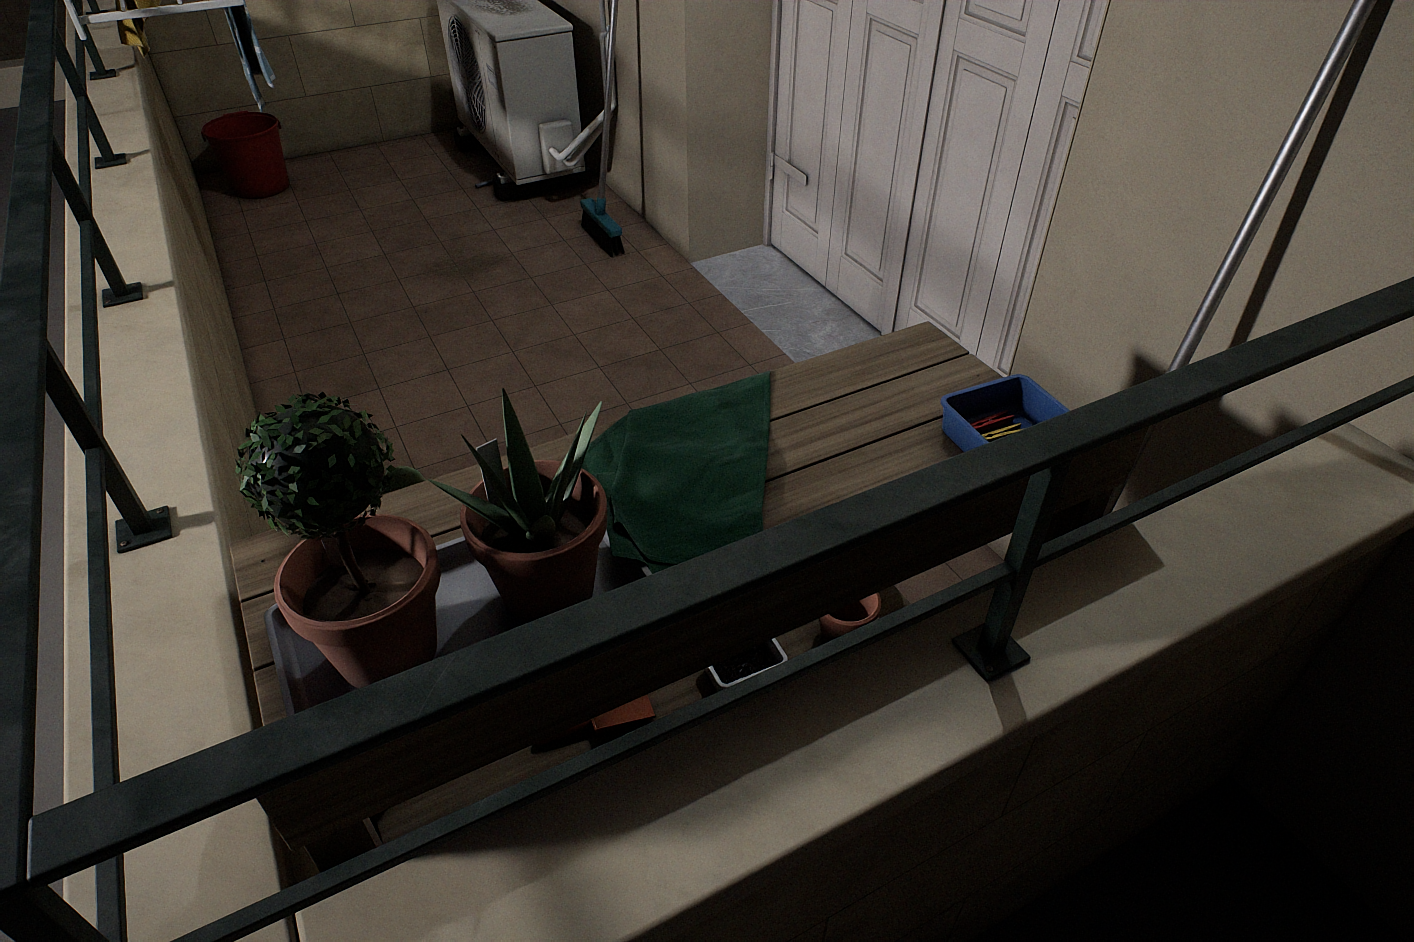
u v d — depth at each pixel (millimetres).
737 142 2947
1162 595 1038
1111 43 1423
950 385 1251
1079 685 946
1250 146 1279
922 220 2444
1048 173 2022
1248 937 1467
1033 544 852
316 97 3725
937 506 709
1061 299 1683
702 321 2859
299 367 2665
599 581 974
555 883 790
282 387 2591
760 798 850
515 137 3304
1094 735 1112
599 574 982
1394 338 1190
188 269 2010
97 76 2351
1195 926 1480
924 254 2499
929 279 2508
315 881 649
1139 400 812
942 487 724
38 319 910
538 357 2707
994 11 2012
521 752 1428
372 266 3120
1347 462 1214
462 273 3083
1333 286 1239
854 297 2856
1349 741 1439
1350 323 909
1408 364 1185
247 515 1528
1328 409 1299
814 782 862
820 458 1134
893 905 1131
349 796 764
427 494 1083
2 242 3249
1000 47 2019
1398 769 1379
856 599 980
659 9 2746
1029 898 1484
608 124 3010
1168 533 1113
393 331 2812
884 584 989
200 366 1609
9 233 1049
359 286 3018
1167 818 1619
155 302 1517
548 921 766
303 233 3303
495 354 2718
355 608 827
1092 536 913
